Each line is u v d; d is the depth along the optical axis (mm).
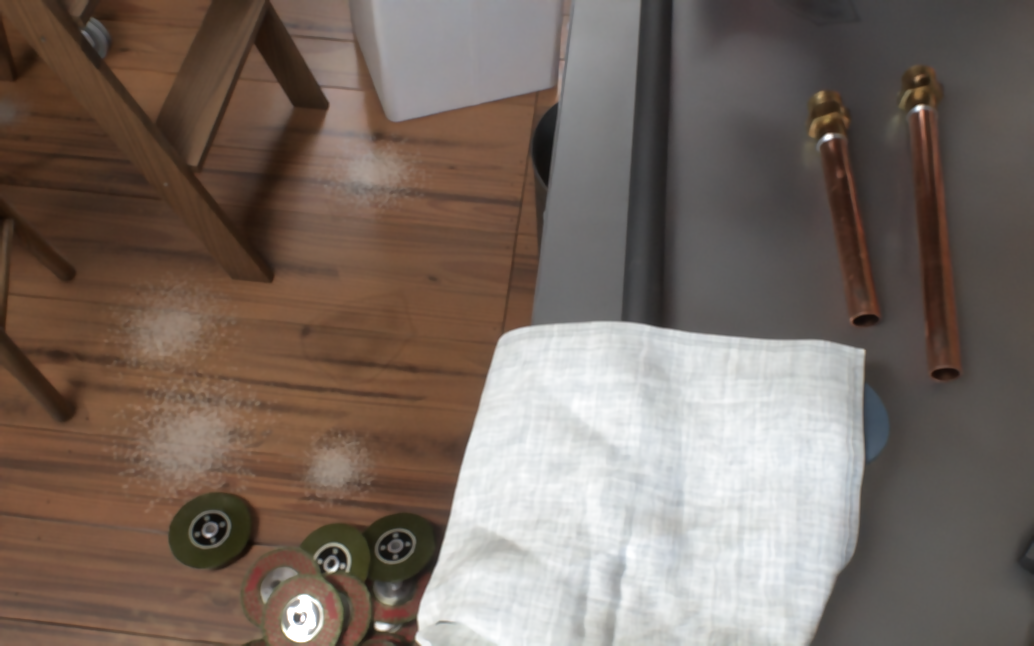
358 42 1901
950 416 471
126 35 1912
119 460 1385
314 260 1598
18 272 1574
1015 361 489
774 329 498
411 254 1609
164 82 1837
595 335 474
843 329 499
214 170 1709
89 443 1400
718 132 580
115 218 1643
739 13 644
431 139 1762
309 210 1660
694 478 429
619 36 629
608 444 438
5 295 1316
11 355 1289
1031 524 439
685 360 460
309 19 1949
